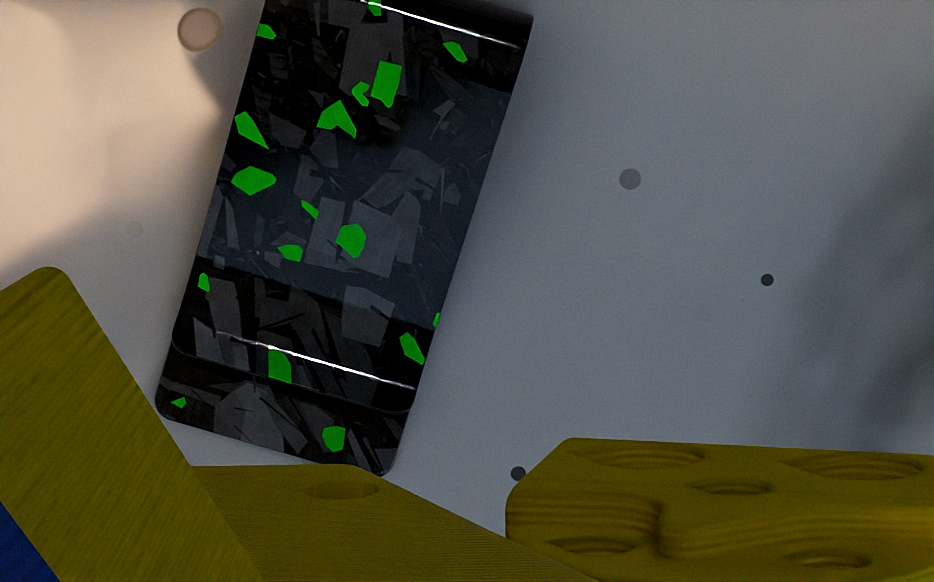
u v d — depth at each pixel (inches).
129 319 9.28
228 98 9.15
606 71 9.14
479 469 9.39
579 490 3.95
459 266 9.26
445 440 9.37
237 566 2.98
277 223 9.08
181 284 9.26
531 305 9.28
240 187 9.03
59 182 9.19
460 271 9.26
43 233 9.22
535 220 9.23
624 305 9.29
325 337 9.21
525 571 3.46
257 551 3.60
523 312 9.29
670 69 9.14
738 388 9.34
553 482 4.01
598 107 9.17
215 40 9.11
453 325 9.29
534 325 9.30
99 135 9.17
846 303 9.29
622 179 9.21
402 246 9.08
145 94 9.14
